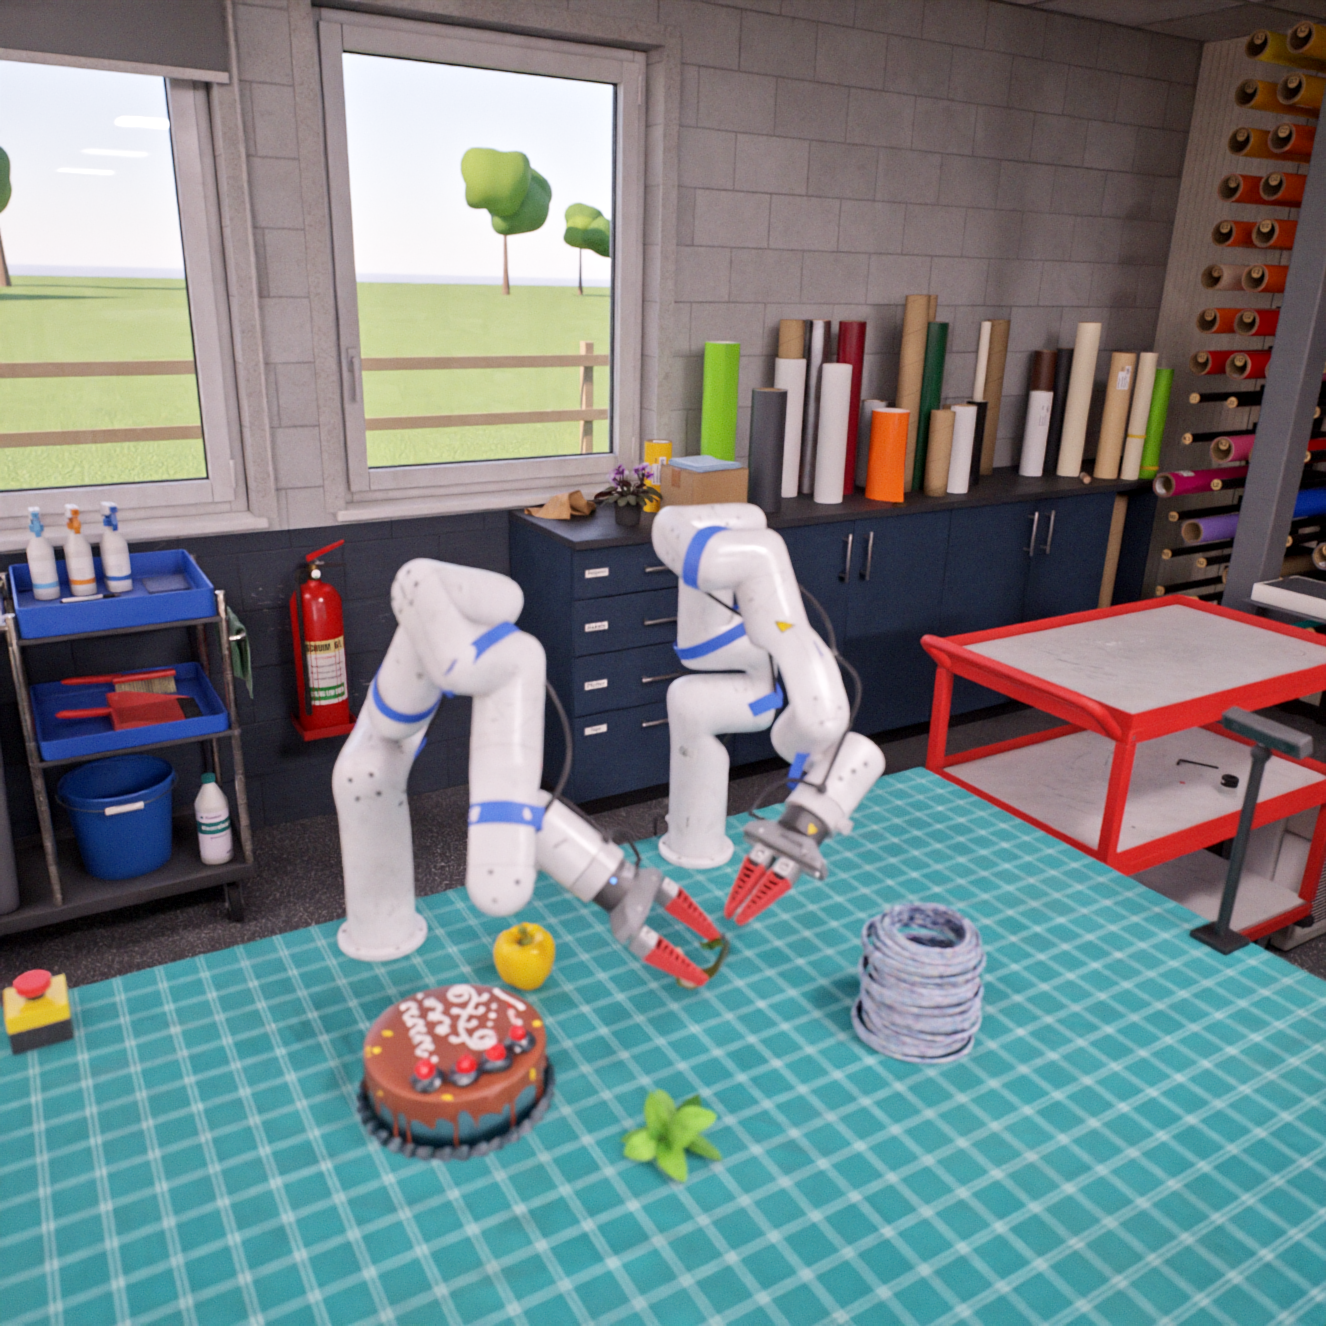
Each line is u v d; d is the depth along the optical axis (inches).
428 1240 44.03
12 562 116.89
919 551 158.22
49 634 102.03
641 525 137.30
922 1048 54.49
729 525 63.92
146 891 113.62
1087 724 90.95
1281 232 155.21
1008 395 184.37
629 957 62.55
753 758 153.65
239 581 129.42
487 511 142.77
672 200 142.62
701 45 138.93
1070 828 97.81
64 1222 44.40
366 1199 45.88
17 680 101.99
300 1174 47.05
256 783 137.73
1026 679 90.59
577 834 51.81
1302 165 172.79
